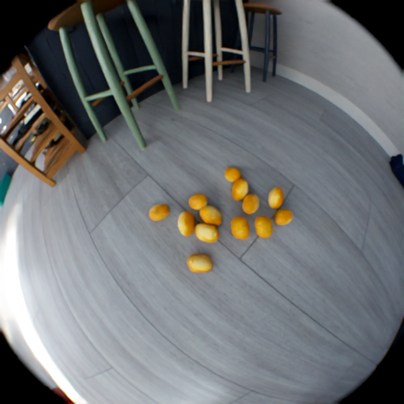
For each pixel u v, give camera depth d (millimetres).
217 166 455
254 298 300
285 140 493
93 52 270
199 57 552
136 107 650
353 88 438
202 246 362
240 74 830
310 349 199
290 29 387
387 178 393
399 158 317
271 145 483
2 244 384
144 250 366
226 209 397
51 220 427
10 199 591
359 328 168
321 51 396
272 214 381
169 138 526
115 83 268
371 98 350
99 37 120
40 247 376
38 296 276
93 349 222
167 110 620
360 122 586
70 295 303
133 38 338
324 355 169
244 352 236
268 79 796
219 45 500
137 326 278
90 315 281
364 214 343
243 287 314
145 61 511
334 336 195
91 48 243
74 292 309
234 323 277
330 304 252
